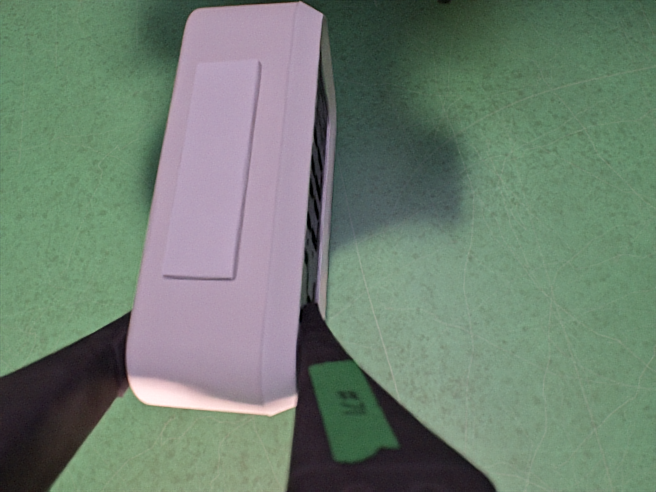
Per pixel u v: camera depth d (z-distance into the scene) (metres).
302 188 0.122
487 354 0.174
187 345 0.110
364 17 0.227
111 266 0.199
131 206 0.207
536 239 0.185
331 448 0.071
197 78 0.131
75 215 0.209
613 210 0.186
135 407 0.180
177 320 0.112
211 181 0.120
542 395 0.168
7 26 0.248
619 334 0.172
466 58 0.214
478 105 0.206
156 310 0.114
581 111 0.200
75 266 0.201
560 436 0.163
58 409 0.087
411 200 0.195
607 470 0.159
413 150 0.202
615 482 0.157
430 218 0.192
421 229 0.191
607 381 0.167
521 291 0.180
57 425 0.087
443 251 0.188
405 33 0.221
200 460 0.172
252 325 0.109
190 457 0.173
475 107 0.206
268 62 0.132
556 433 0.164
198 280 0.114
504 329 0.176
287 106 0.126
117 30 0.239
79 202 0.210
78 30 0.242
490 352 0.174
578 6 0.217
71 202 0.211
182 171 0.122
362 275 0.188
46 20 0.246
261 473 0.169
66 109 0.227
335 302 0.185
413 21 0.223
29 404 0.083
